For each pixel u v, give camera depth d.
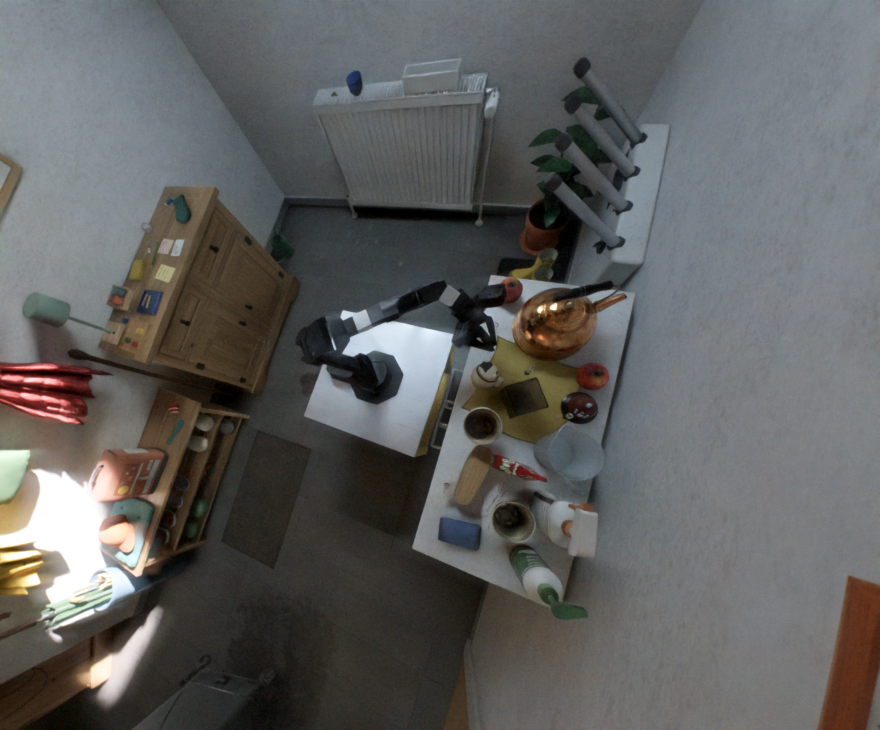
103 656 1.919
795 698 0.245
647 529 0.490
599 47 0.938
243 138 1.736
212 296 1.453
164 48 1.255
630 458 0.593
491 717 0.883
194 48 1.327
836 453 0.269
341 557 1.634
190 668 1.777
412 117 1.246
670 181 0.729
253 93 1.464
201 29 1.240
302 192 2.077
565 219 1.428
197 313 1.402
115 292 1.259
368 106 1.250
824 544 0.258
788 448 0.312
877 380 0.252
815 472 0.281
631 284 0.799
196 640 1.799
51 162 1.045
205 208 1.278
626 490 0.576
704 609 0.353
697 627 0.355
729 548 0.345
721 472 0.385
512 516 0.705
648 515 0.497
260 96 1.469
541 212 1.466
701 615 0.354
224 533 1.874
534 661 0.733
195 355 1.453
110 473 1.276
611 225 0.839
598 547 0.613
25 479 1.218
